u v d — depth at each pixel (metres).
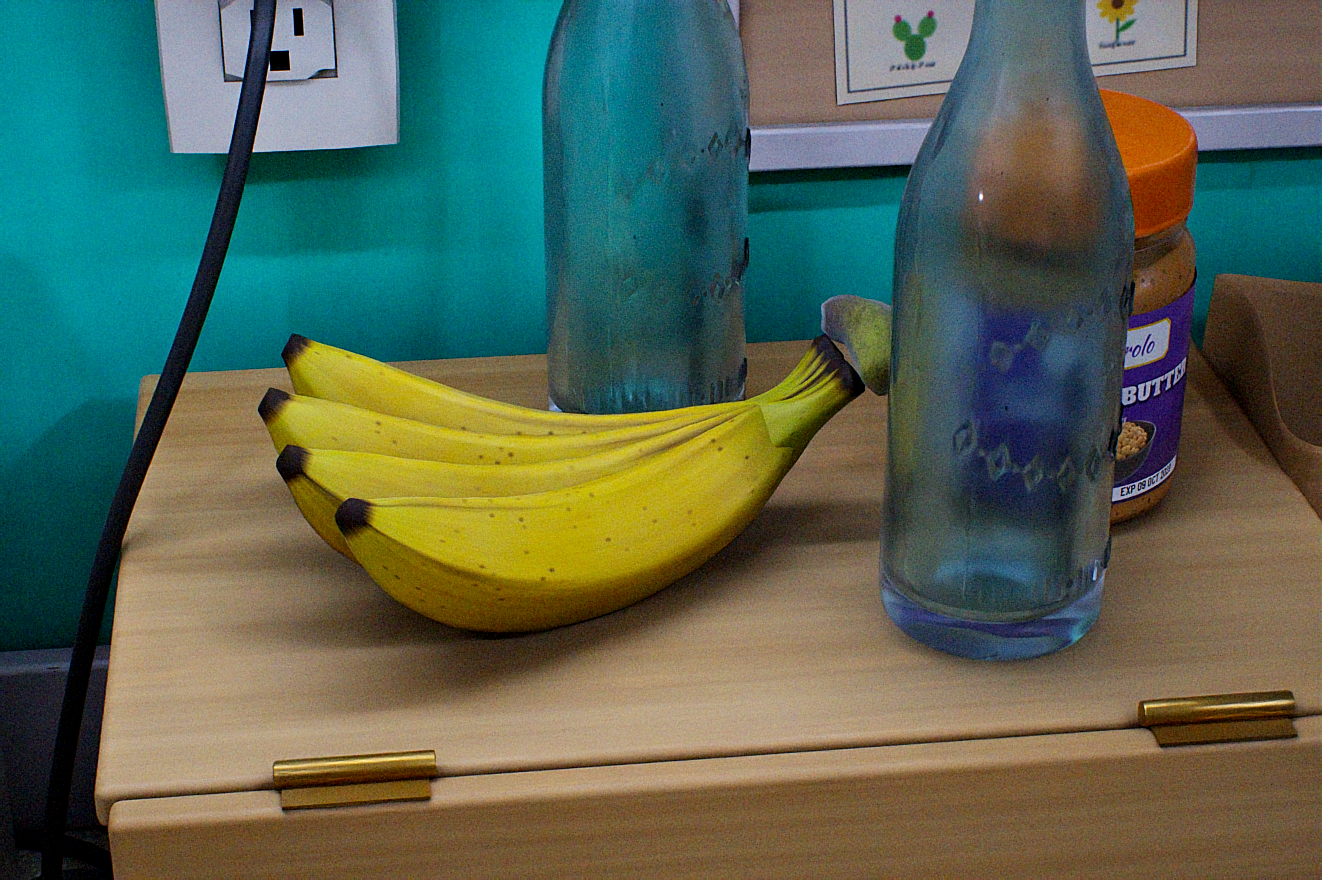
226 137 0.813
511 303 0.888
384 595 0.730
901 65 0.856
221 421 0.824
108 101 0.838
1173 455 0.769
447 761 0.659
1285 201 0.908
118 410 0.888
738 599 0.729
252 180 0.856
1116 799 0.672
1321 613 0.723
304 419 0.713
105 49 0.830
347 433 0.714
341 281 0.877
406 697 0.684
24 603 0.917
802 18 0.845
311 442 0.712
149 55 0.833
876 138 0.862
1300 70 0.876
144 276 0.867
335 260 0.873
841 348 0.872
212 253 0.722
